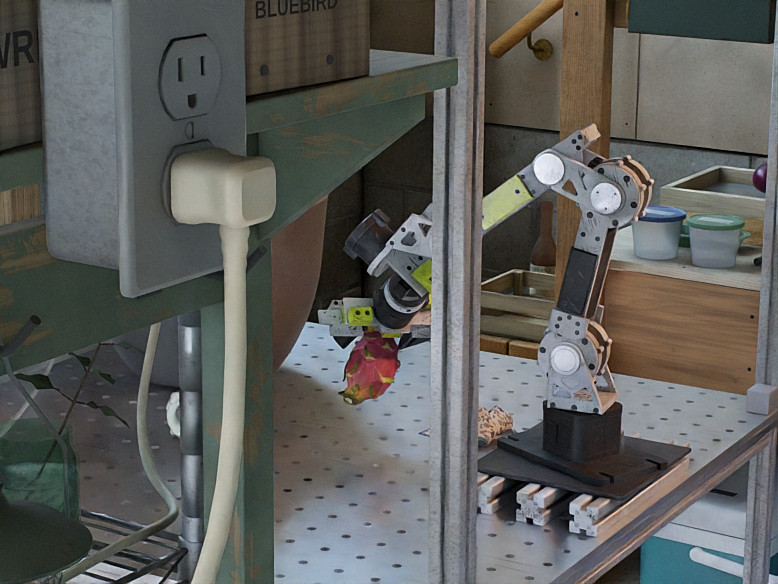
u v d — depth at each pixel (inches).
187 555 61.14
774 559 152.29
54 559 45.49
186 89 28.75
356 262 221.83
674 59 196.24
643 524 105.24
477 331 85.69
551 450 106.93
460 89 82.10
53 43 28.73
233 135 29.90
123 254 28.40
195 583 28.62
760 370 121.87
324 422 118.78
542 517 102.64
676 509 110.36
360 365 113.76
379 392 114.12
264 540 59.13
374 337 114.48
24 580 44.82
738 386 146.80
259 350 57.53
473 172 83.75
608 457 106.39
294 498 106.44
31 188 66.99
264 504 58.86
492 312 163.33
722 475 115.93
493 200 104.60
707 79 194.74
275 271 121.57
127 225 28.28
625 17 145.66
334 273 218.54
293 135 55.19
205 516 58.90
